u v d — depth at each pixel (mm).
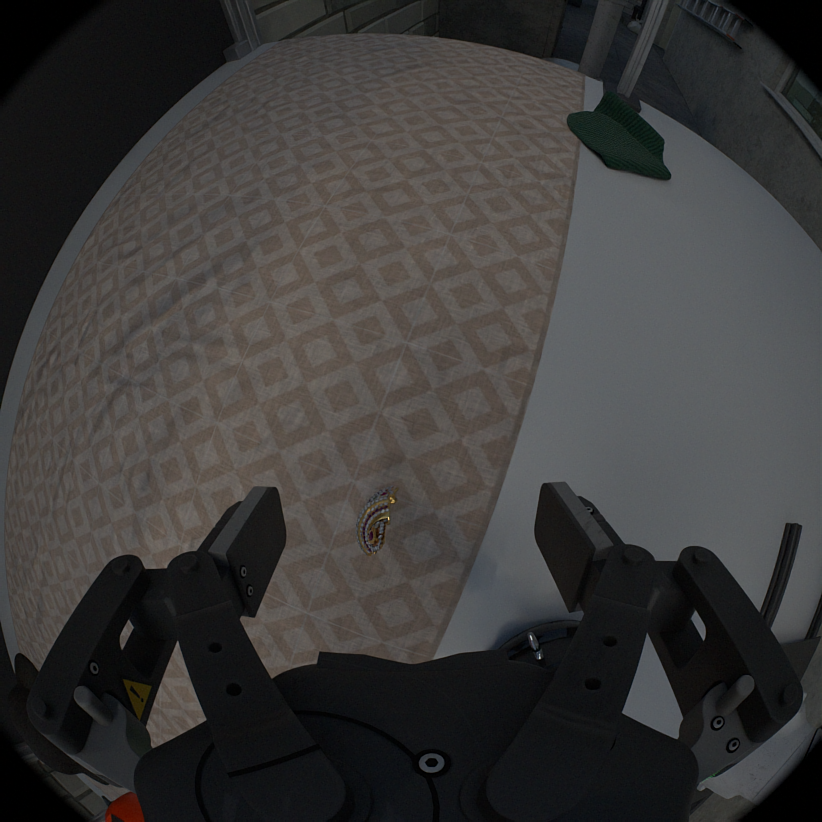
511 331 257
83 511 238
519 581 228
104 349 265
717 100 928
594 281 265
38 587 220
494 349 255
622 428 245
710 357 253
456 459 243
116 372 260
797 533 202
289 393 252
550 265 267
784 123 398
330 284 267
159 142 324
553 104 313
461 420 247
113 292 276
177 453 246
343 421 248
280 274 270
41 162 172
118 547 233
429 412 248
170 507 239
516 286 264
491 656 51
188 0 152
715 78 826
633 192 286
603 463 241
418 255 269
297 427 248
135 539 234
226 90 341
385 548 233
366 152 293
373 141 296
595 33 731
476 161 289
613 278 266
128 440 249
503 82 321
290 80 333
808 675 207
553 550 97
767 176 712
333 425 248
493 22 1046
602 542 76
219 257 275
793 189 549
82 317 274
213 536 86
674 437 242
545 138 297
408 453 244
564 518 91
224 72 362
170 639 63
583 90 325
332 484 241
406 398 250
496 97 313
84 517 237
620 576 63
